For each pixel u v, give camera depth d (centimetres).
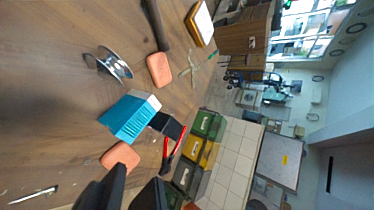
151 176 40.8
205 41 42.6
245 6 205.2
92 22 20.9
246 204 152.2
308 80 603.6
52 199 21.2
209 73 60.6
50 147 19.7
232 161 166.8
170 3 33.2
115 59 17.5
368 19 373.3
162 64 31.8
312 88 582.5
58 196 21.8
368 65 344.9
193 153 161.5
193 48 45.8
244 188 148.7
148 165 38.6
